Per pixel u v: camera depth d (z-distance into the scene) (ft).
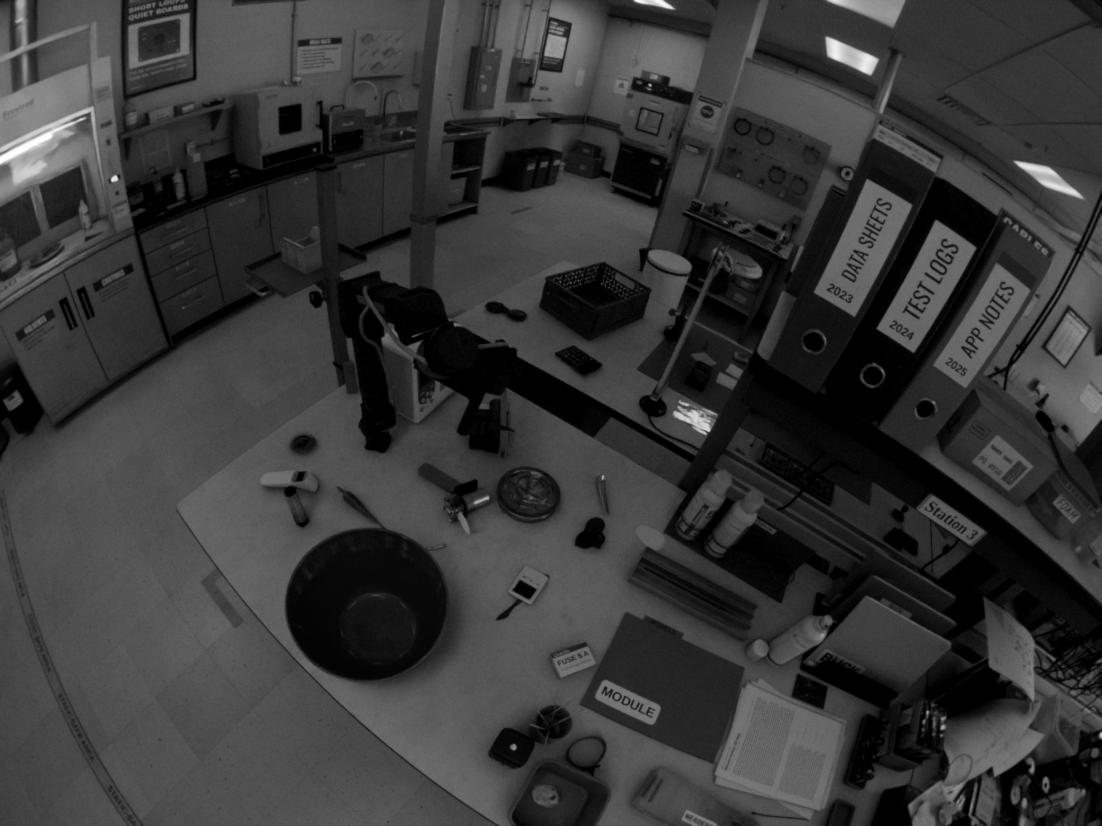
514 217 14.695
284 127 7.616
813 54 11.912
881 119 7.366
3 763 1.672
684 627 2.978
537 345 4.966
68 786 2.133
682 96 14.780
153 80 5.043
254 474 3.173
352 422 3.746
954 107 7.990
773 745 2.371
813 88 7.903
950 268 1.183
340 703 2.219
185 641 4.152
